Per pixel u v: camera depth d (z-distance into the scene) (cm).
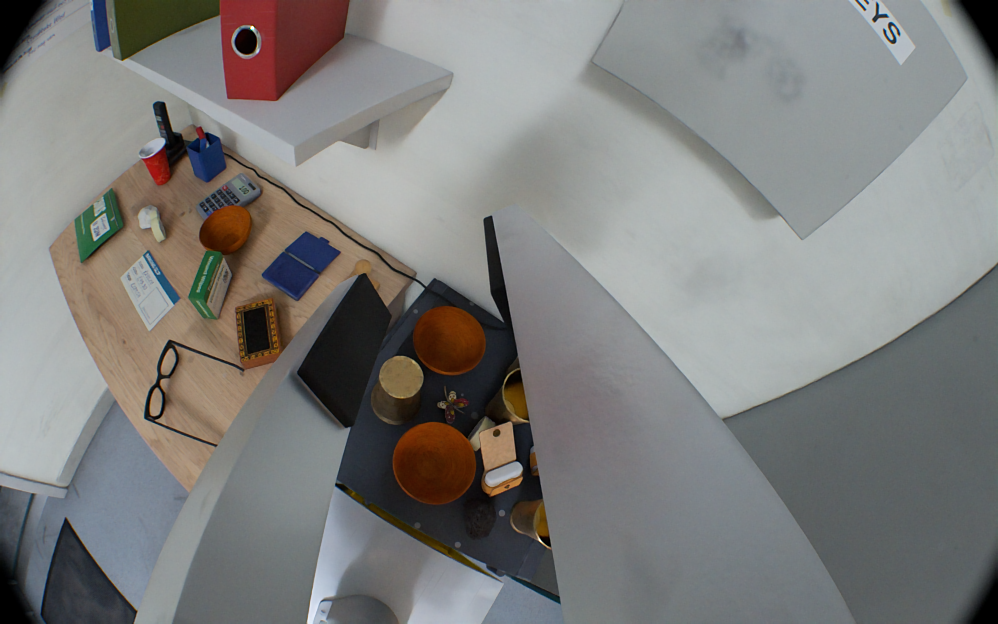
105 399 69.2
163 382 39.5
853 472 25.3
